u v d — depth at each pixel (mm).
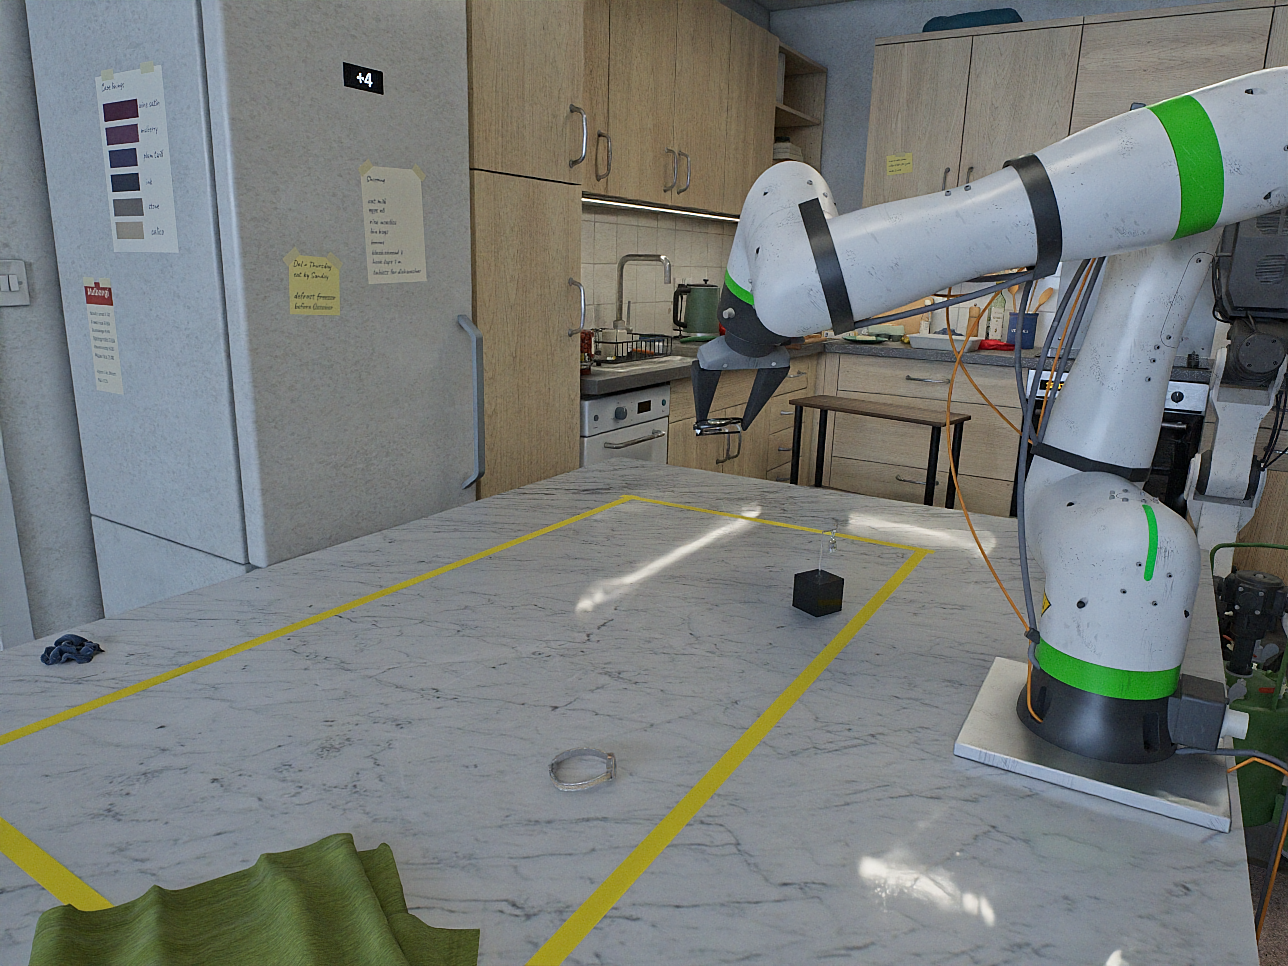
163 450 1607
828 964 610
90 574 1851
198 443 1539
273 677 1008
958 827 766
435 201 1713
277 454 1495
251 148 1367
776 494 1893
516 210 1972
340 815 761
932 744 902
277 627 1145
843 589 1337
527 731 908
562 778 826
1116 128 753
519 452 2115
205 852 707
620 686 1011
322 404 1559
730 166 3337
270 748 862
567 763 851
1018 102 3369
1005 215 779
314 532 1587
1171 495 3119
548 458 2219
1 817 741
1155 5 3338
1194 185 731
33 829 728
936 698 1000
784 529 1639
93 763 826
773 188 911
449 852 717
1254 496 2614
